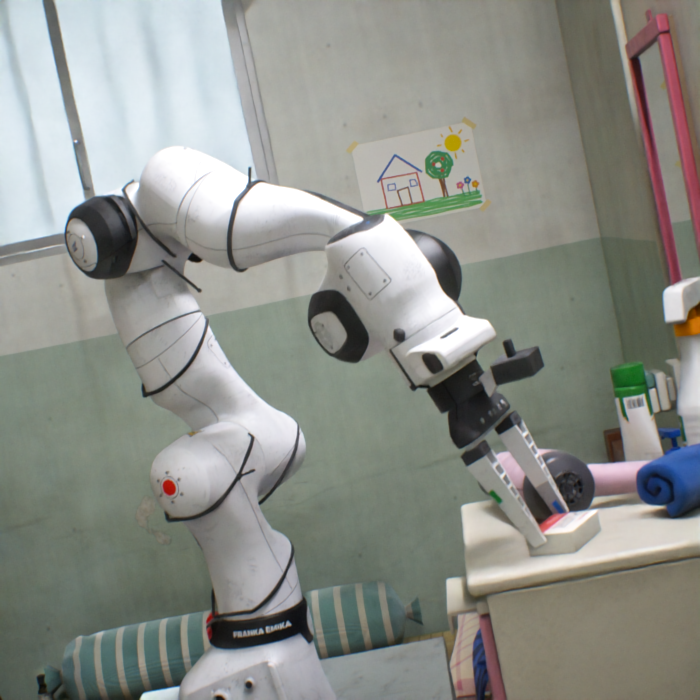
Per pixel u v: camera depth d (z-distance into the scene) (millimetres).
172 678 3210
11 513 3467
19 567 3475
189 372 1832
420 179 3335
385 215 1493
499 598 1414
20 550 3472
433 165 3330
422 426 3378
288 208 1667
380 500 3398
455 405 1469
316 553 3419
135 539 3449
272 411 1901
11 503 3465
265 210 1661
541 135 3309
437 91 3319
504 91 3307
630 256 2860
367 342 1513
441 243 1594
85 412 3435
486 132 3317
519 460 1534
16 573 3477
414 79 3321
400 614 3227
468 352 1413
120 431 3433
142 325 1844
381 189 3343
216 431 1817
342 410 3389
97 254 1761
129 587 3459
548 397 3351
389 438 3386
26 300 3426
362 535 3408
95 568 3462
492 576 1413
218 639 1851
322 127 3344
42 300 3423
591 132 3091
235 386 1865
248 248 1672
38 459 3452
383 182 3342
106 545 3455
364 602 3207
